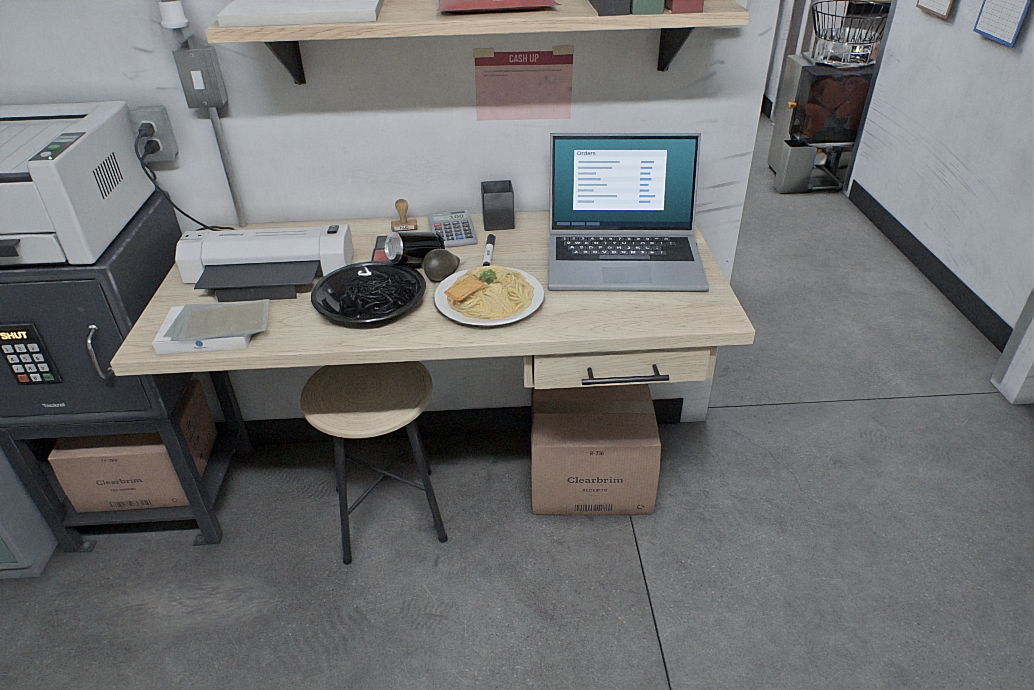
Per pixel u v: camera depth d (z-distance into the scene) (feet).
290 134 5.432
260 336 4.548
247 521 6.454
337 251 4.990
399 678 5.253
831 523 6.314
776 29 14.013
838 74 10.648
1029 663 5.254
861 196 11.109
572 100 5.403
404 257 4.921
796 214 11.113
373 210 5.831
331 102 5.311
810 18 13.213
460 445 7.181
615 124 5.529
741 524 6.323
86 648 5.490
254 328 4.426
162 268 5.417
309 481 6.830
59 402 5.262
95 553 6.203
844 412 7.466
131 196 5.132
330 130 5.431
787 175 11.524
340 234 5.047
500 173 5.708
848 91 10.916
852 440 7.134
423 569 6.008
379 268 5.031
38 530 6.031
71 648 5.493
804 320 8.816
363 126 5.428
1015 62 7.809
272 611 5.717
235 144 5.452
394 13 4.462
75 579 5.993
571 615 5.638
